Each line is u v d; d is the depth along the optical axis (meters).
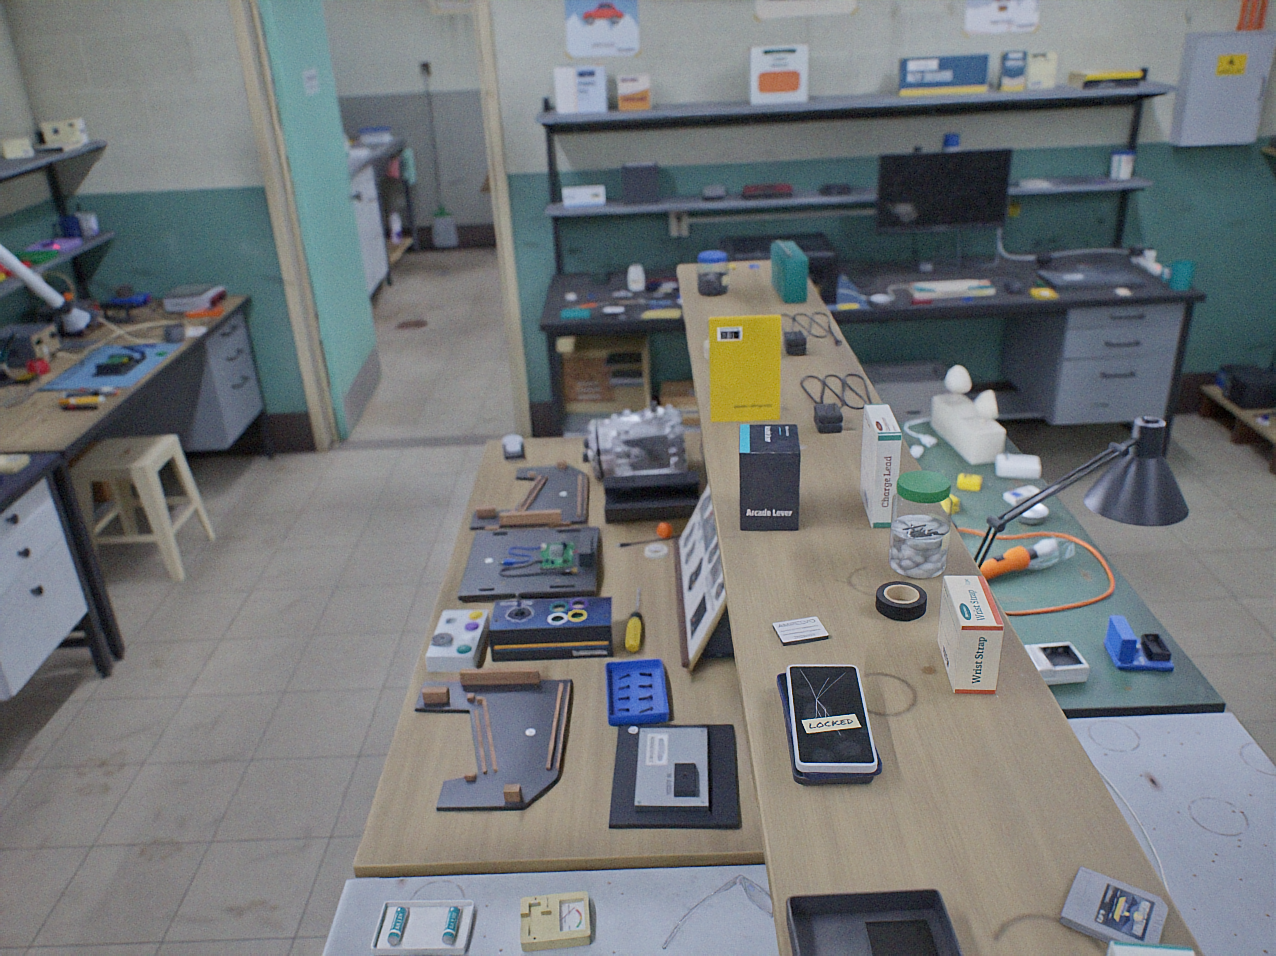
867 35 4.013
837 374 1.828
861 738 0.925
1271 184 4.258
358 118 7.876
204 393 4.131
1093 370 3.871
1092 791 0.888
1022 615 1.918
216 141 4.179
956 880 0.809
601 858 1.439
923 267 4.168
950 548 1.267
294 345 4.548
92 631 3.168
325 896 2.418
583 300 4.019
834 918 0.779
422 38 7.636
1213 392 4.545
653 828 1.480
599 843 1.460
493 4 3.964
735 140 4.180
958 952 0.727
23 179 4.042
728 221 4.319
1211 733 1.606
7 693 2.749
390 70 7.730
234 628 3.466
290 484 4.467
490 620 1.863
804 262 2.186
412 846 1.472
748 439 1.320
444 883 1.409
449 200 8.140
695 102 4.118
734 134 4.170
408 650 3.303
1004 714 0.984
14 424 3.187
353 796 2.714
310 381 4.605
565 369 4.505
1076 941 0.754
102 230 4.331
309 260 4.508
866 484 1.354
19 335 3.638
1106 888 0.784
